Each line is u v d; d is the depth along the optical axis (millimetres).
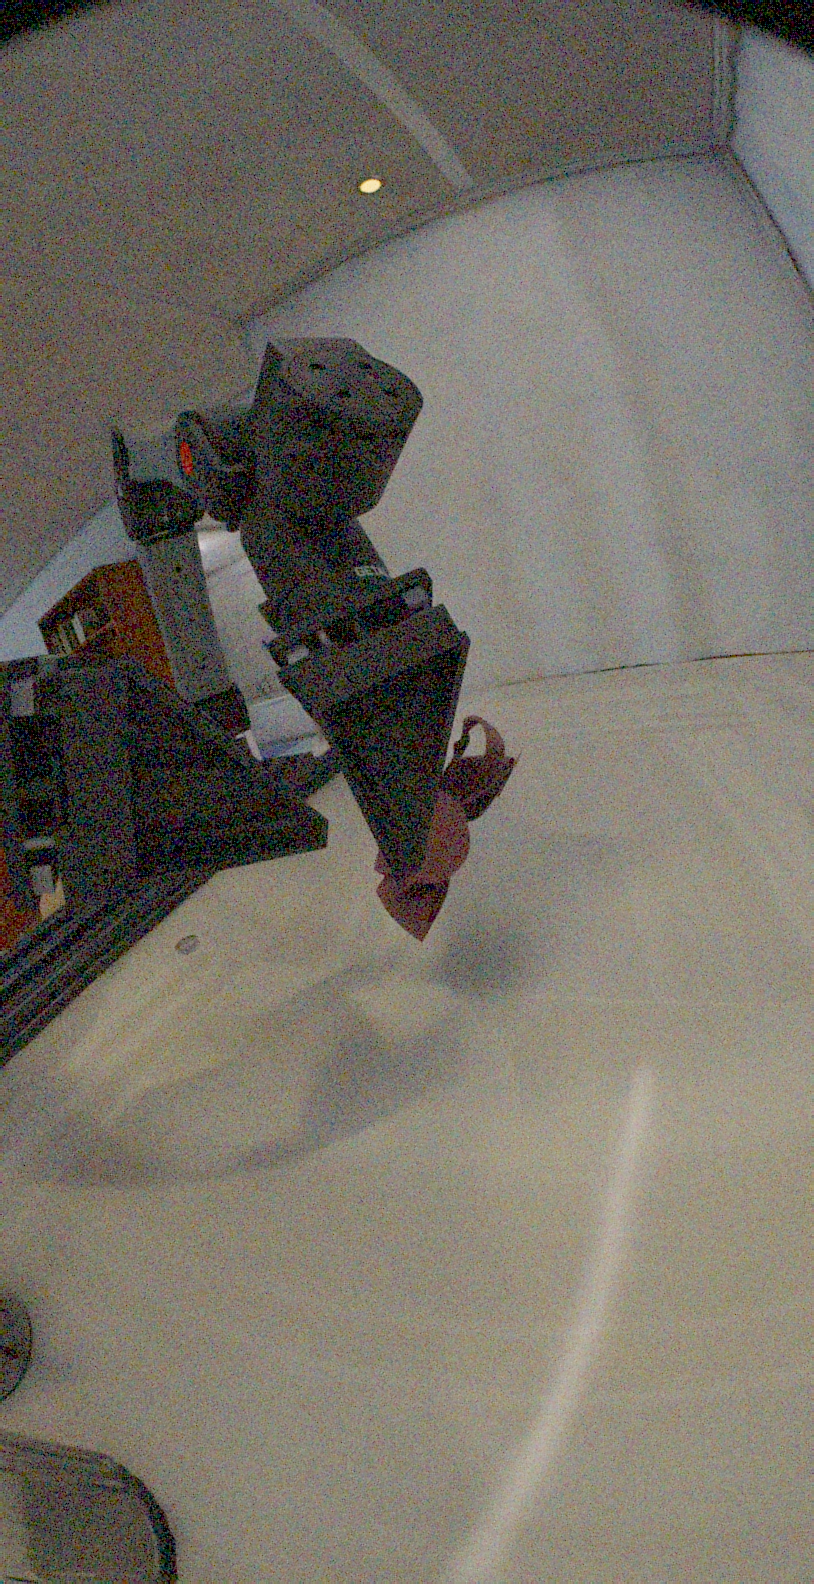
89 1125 240
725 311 403
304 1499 66
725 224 289
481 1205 159
